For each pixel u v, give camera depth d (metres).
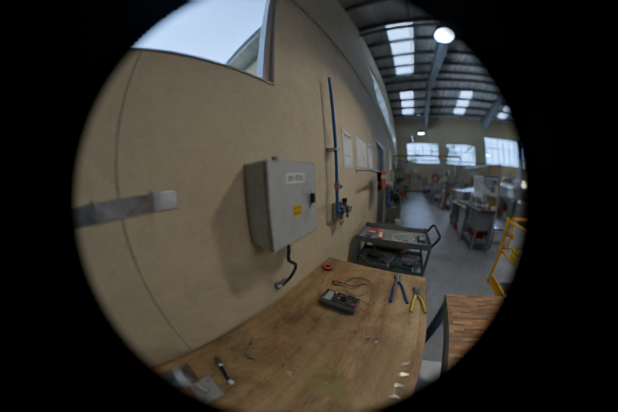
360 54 2.133
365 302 0.546
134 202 0.235
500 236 1.552
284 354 0.348
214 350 0.318
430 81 4.637
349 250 1.509
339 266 0.926
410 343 0.293
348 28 1.700
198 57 0.283
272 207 0.455
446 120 7.935
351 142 1.348
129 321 0.157
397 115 10.071
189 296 0.346
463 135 7.201
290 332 0.453
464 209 2.238
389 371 0.215
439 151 9.039
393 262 1.256
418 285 0.591
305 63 0.729
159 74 0.214
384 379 0.191
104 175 0.161
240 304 0.504
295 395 0.186
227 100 0.417
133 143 0.217
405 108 8.701
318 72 0.852
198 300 0.368
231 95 0.425
